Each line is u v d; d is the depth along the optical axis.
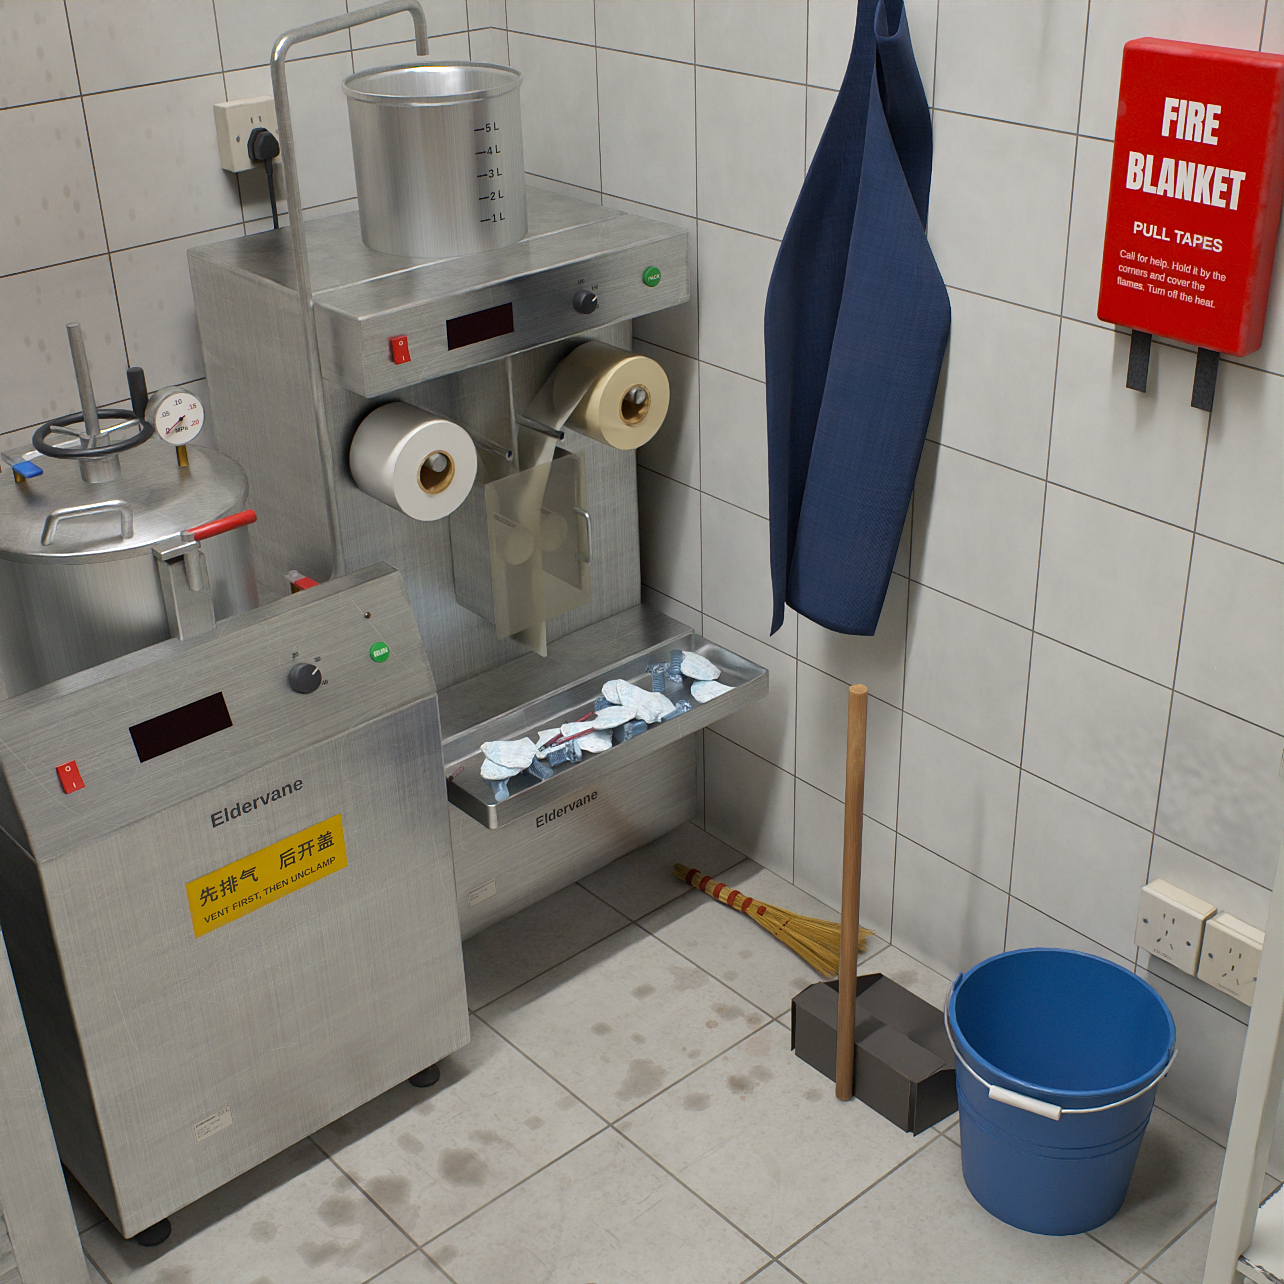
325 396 2.177
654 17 2.297
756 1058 2.373
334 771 2.003
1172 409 1.895
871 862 2.547
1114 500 1.995
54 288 2.263
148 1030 1.954
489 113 2.182
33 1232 1.894
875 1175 2.182
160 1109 2.005
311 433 2.209
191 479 1.961
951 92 1.976
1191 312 1.791
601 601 2.630
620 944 2.595
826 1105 2.291
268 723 1.936
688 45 2.267
